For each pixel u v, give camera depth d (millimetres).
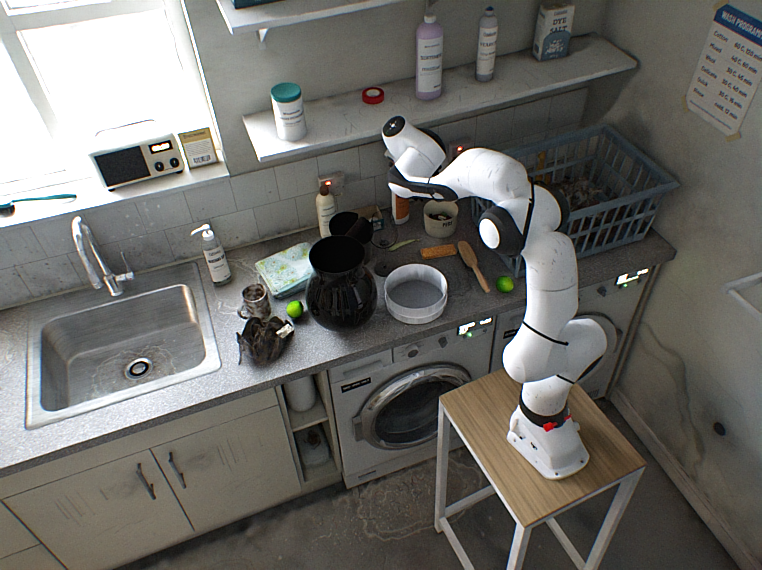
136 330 2224
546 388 1585
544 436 1656
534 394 1602
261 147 1845
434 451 2642
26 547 2059
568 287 1403
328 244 1895
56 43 1824
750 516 2232
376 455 2492
